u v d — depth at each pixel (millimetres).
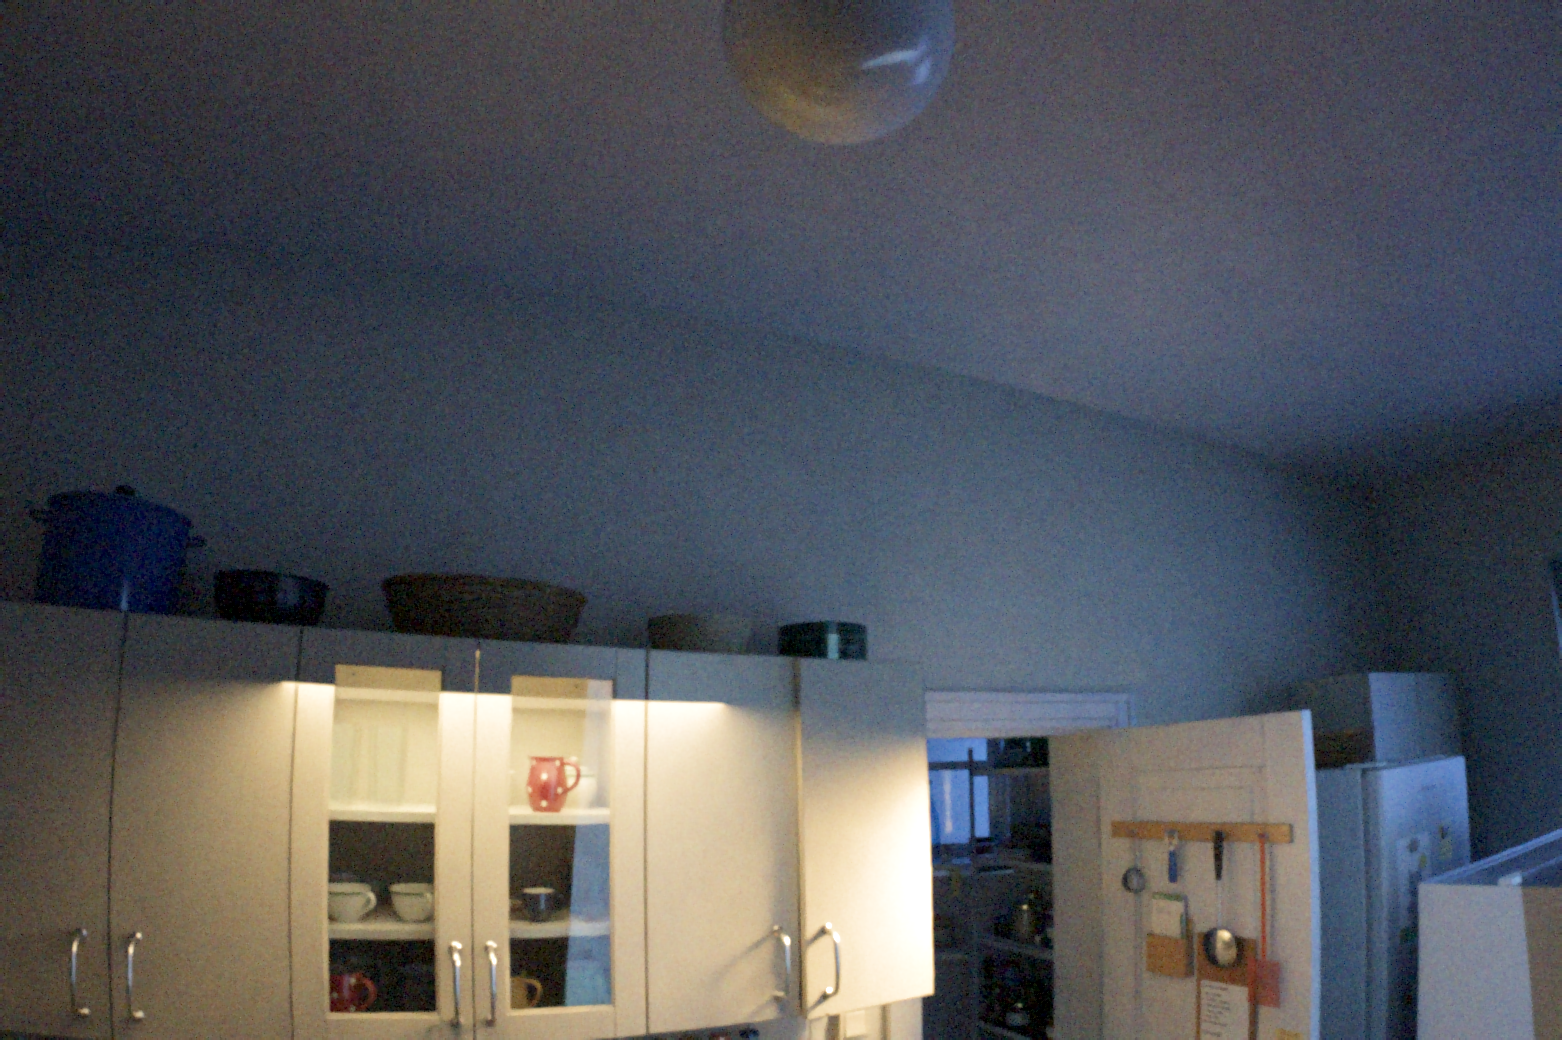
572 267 1855
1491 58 1062
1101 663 2432
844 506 2163
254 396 1603
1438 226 1551
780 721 1597
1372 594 3235
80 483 1410
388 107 1295
